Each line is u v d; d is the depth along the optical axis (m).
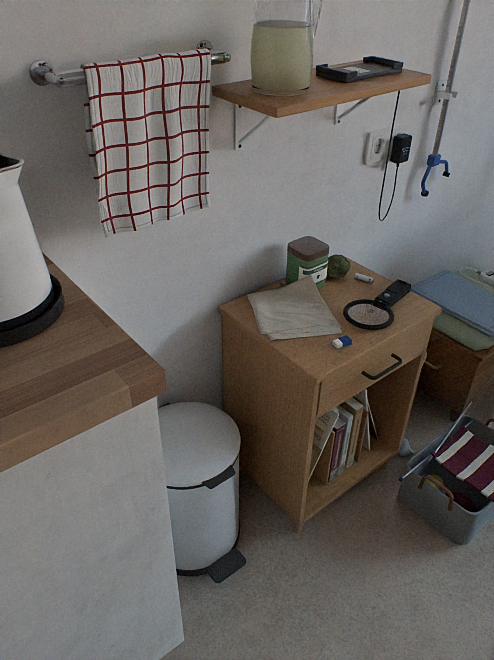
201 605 1.327
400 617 1.310
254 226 1.285
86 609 0.886
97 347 0.728
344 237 1.523
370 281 1.392
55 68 0.854
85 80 0.822
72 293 0.831
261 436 1.397
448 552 1.446
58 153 0.919
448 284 1.821
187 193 1.035
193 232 1.180
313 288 1.322
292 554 1.436
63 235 0.995
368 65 1.156
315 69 1.161
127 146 0.905
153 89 0.895
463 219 1.900
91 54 0.878
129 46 0.909
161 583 0.995
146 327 1.224
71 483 0.729
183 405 1.331
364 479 1.631
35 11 0.801
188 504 1.217
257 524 1.506
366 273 1.439
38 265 0.739
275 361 1.216
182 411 1.305
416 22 1.303
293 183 1.299
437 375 1.769
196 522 1.260
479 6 1.419
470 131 1.668
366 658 1.236
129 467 0.787
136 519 0.856
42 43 0.826
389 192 1.556
